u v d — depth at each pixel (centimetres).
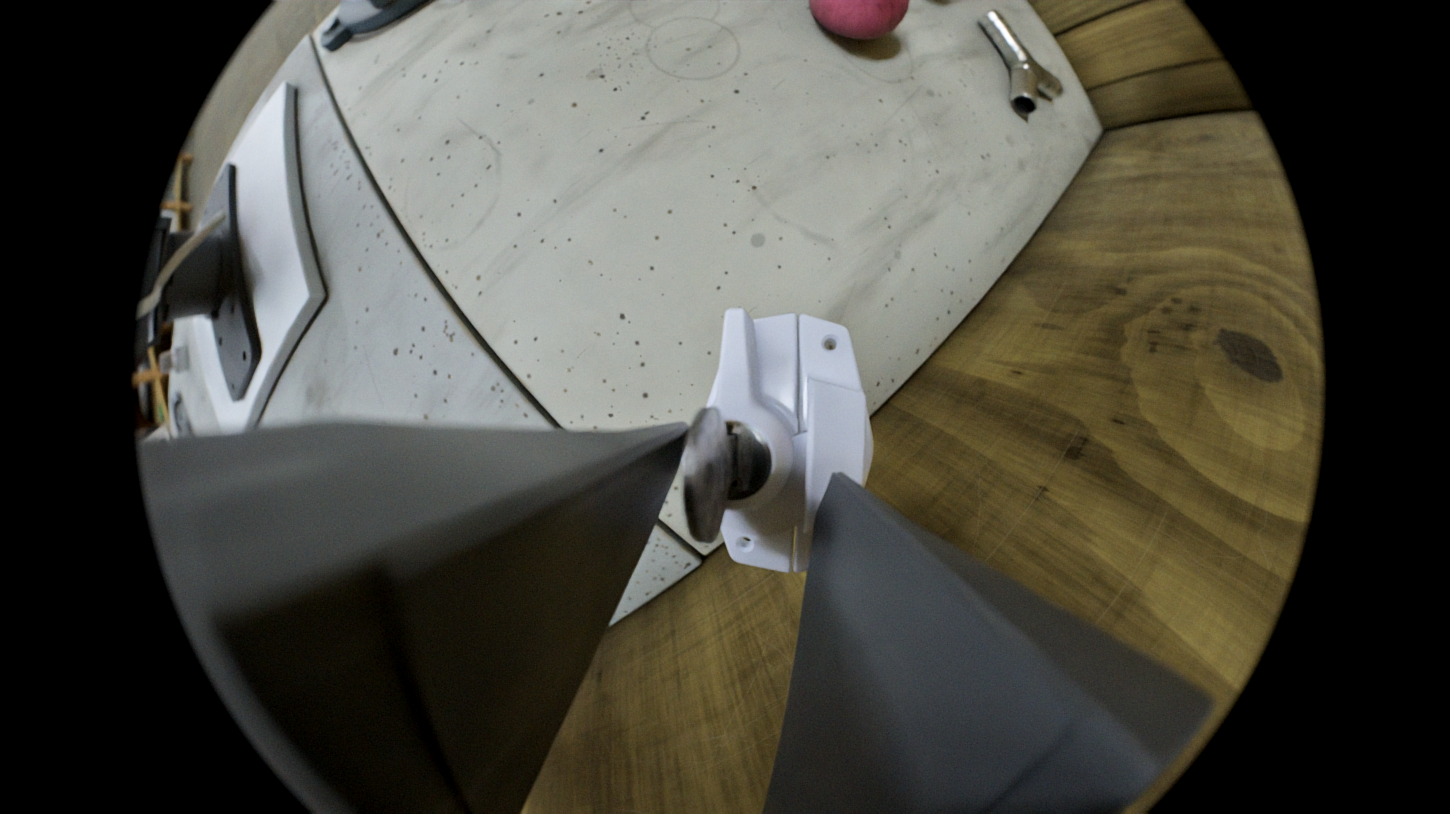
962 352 18.5
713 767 8.3
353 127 9.6
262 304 8.7
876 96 16.0
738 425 7.6
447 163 12.5
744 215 16.4
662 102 14.2
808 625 5.5
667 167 15.1
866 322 18.8
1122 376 8.8
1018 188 19.2
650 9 12.4
